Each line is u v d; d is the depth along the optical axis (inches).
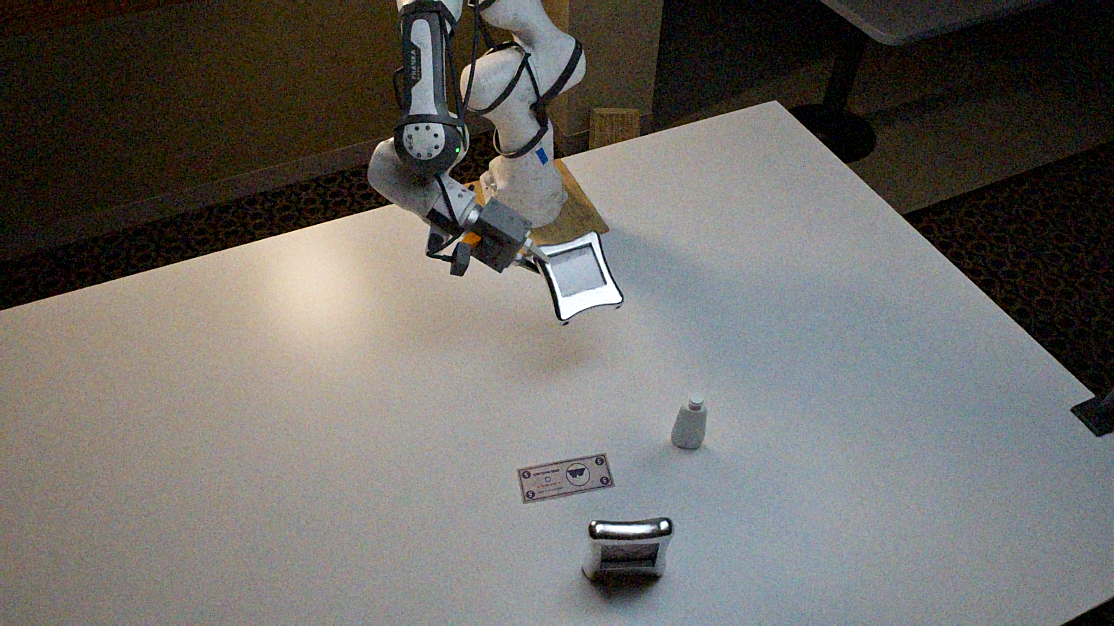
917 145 123.55
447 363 57.52
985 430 53.56
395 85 48.40
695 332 59.40
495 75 55.38
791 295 61.88
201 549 48.08
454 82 46.17
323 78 108.34
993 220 111.92
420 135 45.85
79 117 98.22
